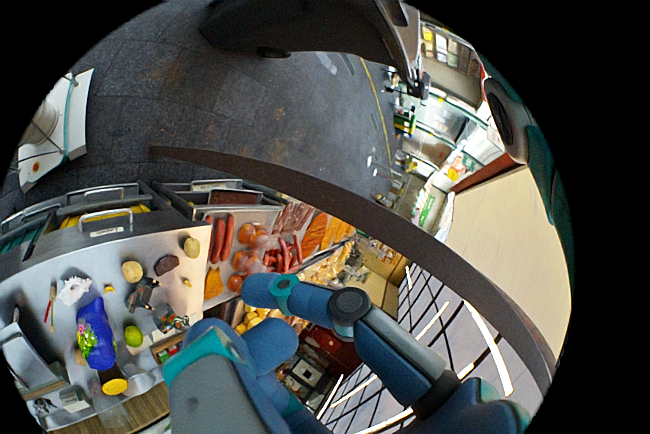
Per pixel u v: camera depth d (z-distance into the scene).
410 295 4.501
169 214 0.434
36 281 0.095
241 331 1.210
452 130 3.065
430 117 3.328
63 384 0.120
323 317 0.061
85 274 0.210
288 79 1.011
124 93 0.339
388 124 3.643
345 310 0.054
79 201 0.430
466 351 1.073
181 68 0.460
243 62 0.669
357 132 2.532
